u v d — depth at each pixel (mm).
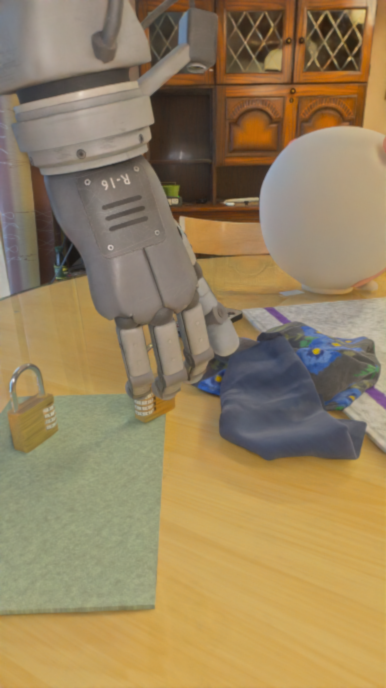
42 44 172
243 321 707
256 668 226
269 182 752
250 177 3053
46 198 2507
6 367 563
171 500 339
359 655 232
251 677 223
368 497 338
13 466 363
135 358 243
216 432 422
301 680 221
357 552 292
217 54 2501
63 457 373
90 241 221
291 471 368
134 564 273
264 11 2440
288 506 331
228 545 299
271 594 265
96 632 245
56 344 631
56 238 2689
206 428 428
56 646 238
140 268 225
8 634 245
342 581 272
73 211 218
